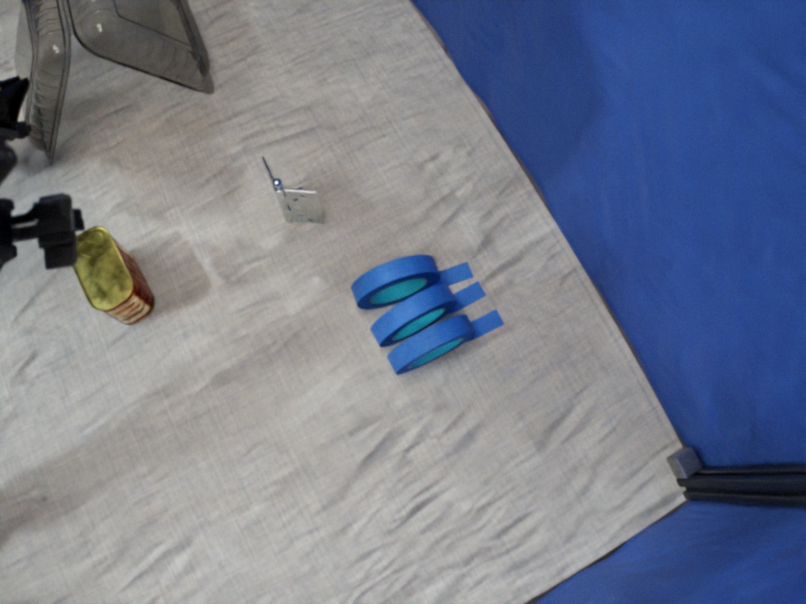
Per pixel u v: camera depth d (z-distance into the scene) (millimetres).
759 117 361
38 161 739
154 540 611
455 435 660
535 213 740
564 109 605
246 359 675
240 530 620
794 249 385
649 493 646
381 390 671
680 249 522
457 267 716
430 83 790
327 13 821
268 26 811
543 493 644
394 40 810
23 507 611
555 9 526
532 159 730
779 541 409
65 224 416
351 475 643
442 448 655
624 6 439
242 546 615
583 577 595
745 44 341
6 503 610
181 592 596
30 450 631
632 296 645
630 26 446
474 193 745
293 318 691
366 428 658
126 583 595
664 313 598
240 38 803
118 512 618
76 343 671
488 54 700
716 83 384
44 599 581
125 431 645
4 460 625
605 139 555
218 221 722
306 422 658
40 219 421
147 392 659
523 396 675
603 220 627
